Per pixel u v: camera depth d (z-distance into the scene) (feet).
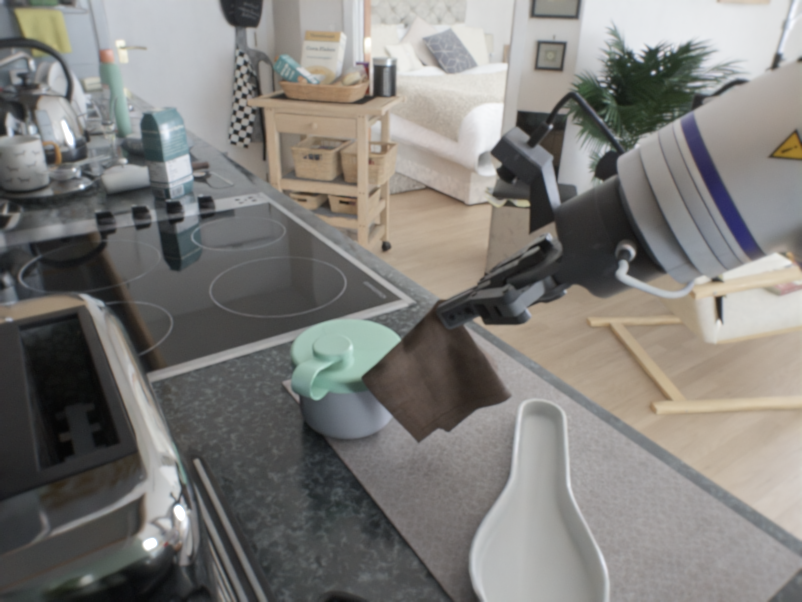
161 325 2.454
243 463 1.771
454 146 12.390
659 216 1.115
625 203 1.206
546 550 1.485
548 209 1.315
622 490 1.699
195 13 10.143
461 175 12.977
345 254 3.156
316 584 1.416
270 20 10.879
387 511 1.611
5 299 2.625
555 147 9.510
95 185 4.189
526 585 1.395
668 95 8.127
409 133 13.616
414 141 13.459
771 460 6.089
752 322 6.450
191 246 3.209
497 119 12.180
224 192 4.113
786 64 1.033
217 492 1.650
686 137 1.095
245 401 2.037
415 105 13.364
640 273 1.225
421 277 9.814
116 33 9.620
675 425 6.554
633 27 9.271
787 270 6.078
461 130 12.145
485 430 1.919
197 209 3.741
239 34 10.595
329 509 1.622
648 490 1.701
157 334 2.390
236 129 11.110
